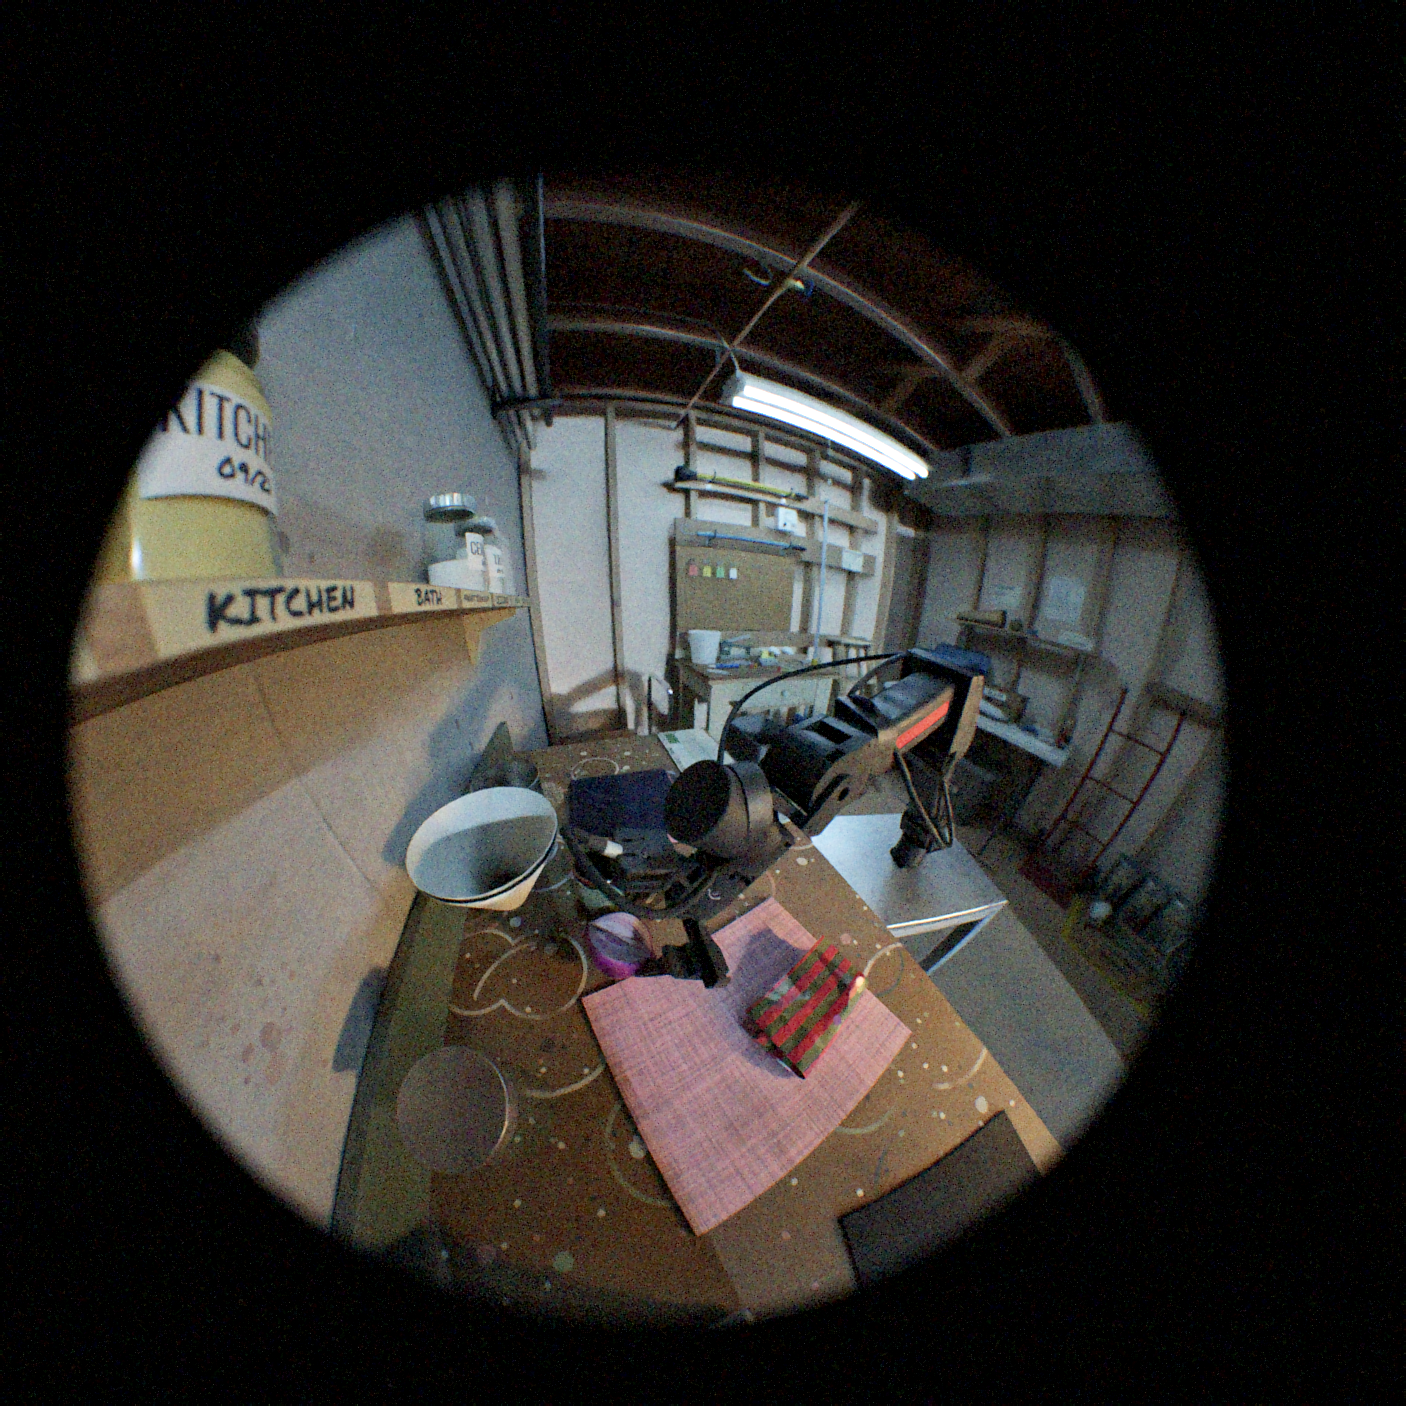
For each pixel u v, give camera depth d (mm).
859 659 325
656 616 1529
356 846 190
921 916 362
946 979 683
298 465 100
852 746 195
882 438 746
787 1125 131
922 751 312
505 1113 89
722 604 1469
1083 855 772
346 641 196
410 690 314
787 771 219
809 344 563
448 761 409
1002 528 1009
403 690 298
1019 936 691
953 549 1406
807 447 1151
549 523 1195
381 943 186
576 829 197
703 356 770
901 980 223
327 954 126
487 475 592
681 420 991
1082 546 584
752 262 289
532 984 261
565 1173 107
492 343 322
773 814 208
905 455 805
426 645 358
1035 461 433
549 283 354
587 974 277
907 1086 130
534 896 370
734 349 575
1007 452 521
